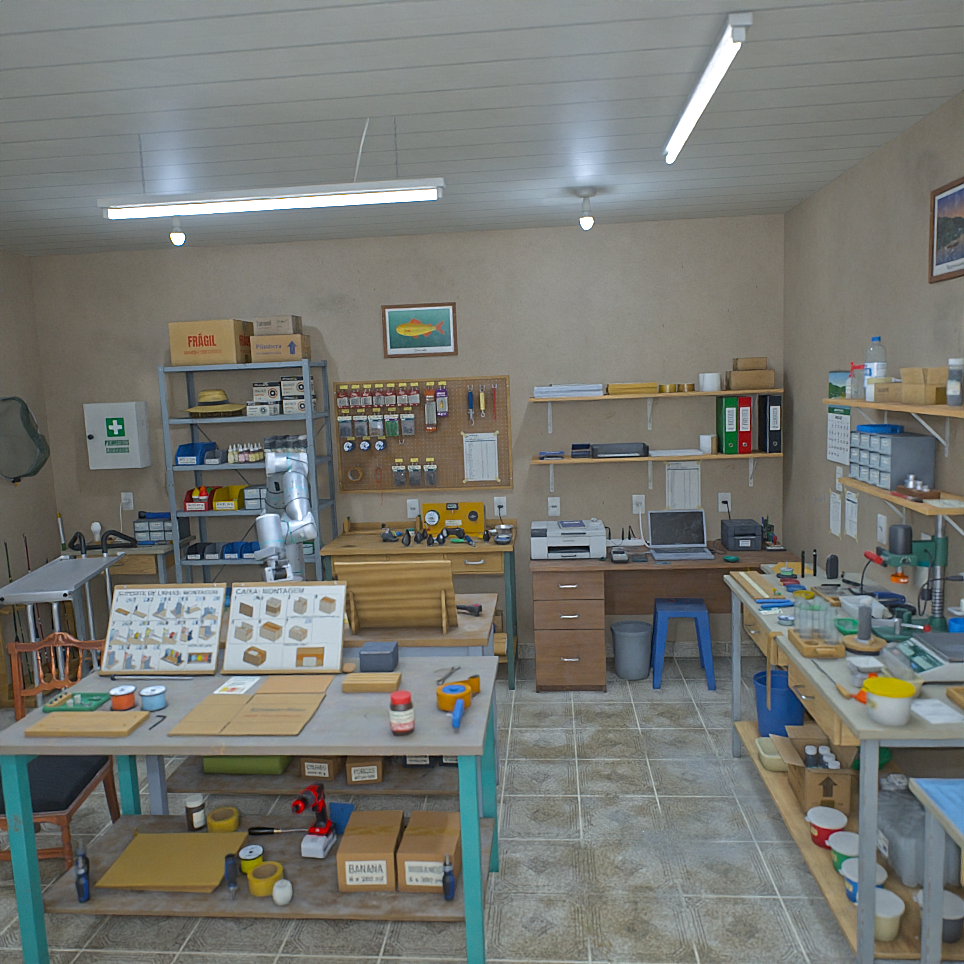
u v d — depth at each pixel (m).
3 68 2.179
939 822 1.882
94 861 2.739
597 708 4.353
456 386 4.994
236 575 5.274
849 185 3.687
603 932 2.607
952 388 2.508
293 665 2.826
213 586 2.958
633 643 4.674
